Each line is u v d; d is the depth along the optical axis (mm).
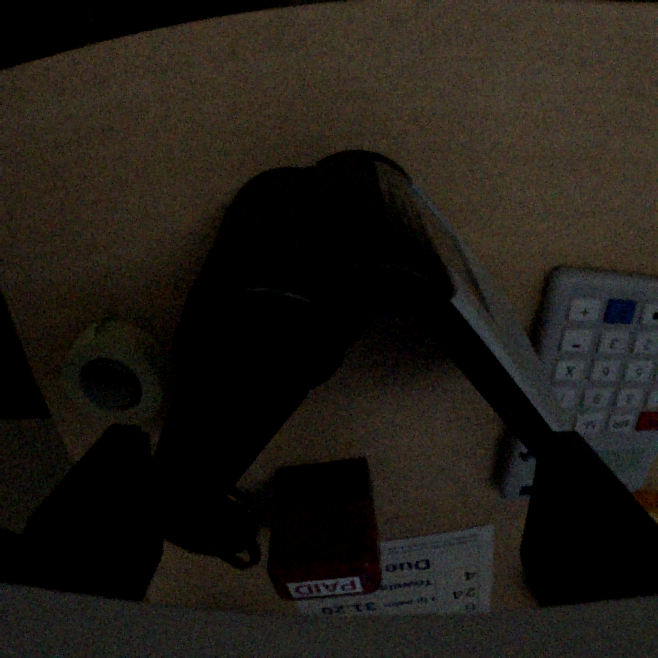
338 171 212
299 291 150
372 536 281
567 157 238
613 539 73
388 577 395
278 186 217
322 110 230
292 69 221
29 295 277
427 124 233
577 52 212
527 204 251
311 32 212
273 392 165
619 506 78
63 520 74
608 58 212
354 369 299
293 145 239
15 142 234
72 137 234
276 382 163
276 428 172
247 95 227
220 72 221
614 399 290
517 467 312
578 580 83
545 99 224
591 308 261
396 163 238
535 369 196
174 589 412
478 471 338
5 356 1200
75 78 219
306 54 218
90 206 252
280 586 276
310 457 332
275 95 227
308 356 162
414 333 287
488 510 358
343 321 156
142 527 104
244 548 362
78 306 280
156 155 240
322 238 162
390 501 352
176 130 234
